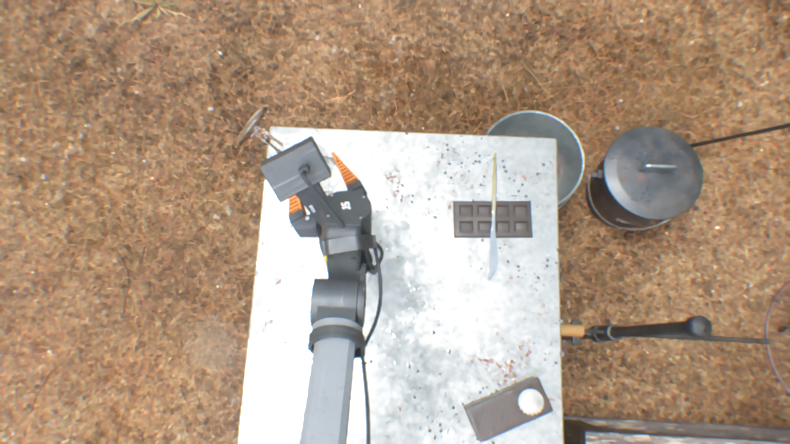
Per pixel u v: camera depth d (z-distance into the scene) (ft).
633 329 3.516
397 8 6.265
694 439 3.842
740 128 5.952
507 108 6.000
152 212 5.738
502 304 3.066
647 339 5.462
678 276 5.601
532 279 3.096
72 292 5.556
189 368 5.396
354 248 2.025
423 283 3.090
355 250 2.068
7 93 6.025
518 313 3.055
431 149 3.265
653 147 5.022
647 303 5.541
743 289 5.574
